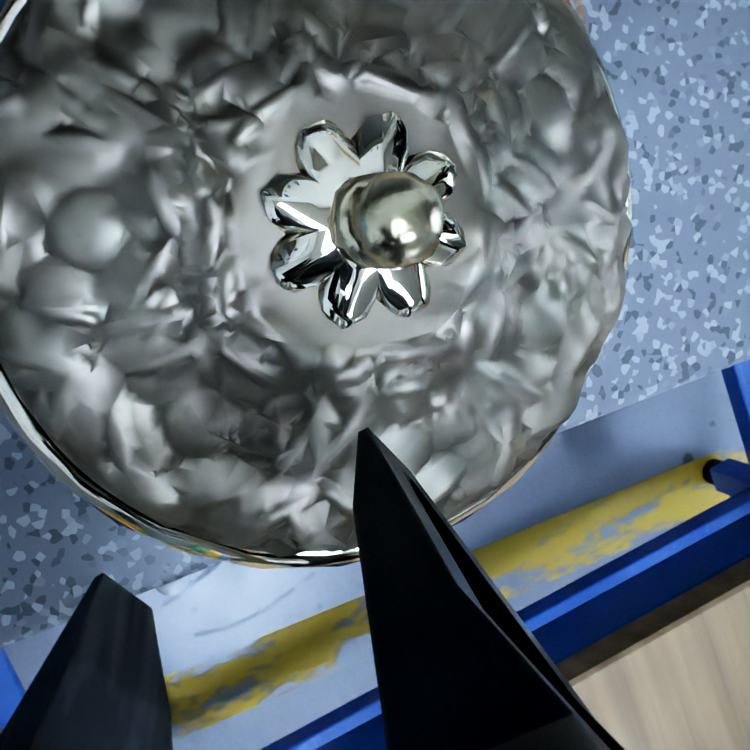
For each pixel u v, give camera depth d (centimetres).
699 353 31.4
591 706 38.3
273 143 14.5
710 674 39.7
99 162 14.5
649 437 137.0
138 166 14.5
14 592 26.2
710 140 30.7
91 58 14.5
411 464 16.5
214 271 14.5
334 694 127.9
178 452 15.6
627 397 30.9
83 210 14.5
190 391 15.2
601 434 134.8
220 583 121.8
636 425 136.2
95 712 13.8
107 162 14.5
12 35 14.7
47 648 116.7
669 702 39.3
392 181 13.2
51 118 14.5
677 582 41.9
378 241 13.3
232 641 123.1
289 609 124.8
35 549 26.2
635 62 29.6
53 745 13.1
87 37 14.6
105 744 13.8
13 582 26.1
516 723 8.6
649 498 138.1
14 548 26.1
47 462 16.0
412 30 15.2
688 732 39.8
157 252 14.5
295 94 14.5
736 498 128.0
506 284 16.0
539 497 133.2
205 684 122.6
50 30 14.5
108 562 26.8
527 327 16.6
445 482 17.0
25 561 26.2
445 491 17.1
